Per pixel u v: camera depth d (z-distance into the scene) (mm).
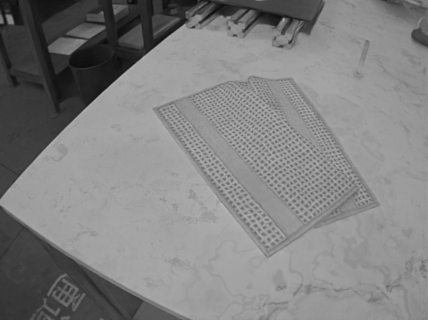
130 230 371
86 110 517
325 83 579
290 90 554
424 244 353
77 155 449
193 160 443
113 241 360
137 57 2029
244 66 607
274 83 564
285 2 740
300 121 500
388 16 871
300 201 390
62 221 374
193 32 704
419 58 690
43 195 400
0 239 1278
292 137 457
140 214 387
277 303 315
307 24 758
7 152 1655
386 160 451
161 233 370
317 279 332
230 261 348
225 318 304
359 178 425
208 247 359
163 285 327
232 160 444
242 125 484
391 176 430
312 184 412
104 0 1786
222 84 554
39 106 1935
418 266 333
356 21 805
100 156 449
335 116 515
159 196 405
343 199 395
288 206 389
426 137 490
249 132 469
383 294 314
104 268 337
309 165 432
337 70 613
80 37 2197
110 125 492
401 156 457
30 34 1442
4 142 1710
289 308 310
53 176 422
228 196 404
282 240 363
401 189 414
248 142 459
